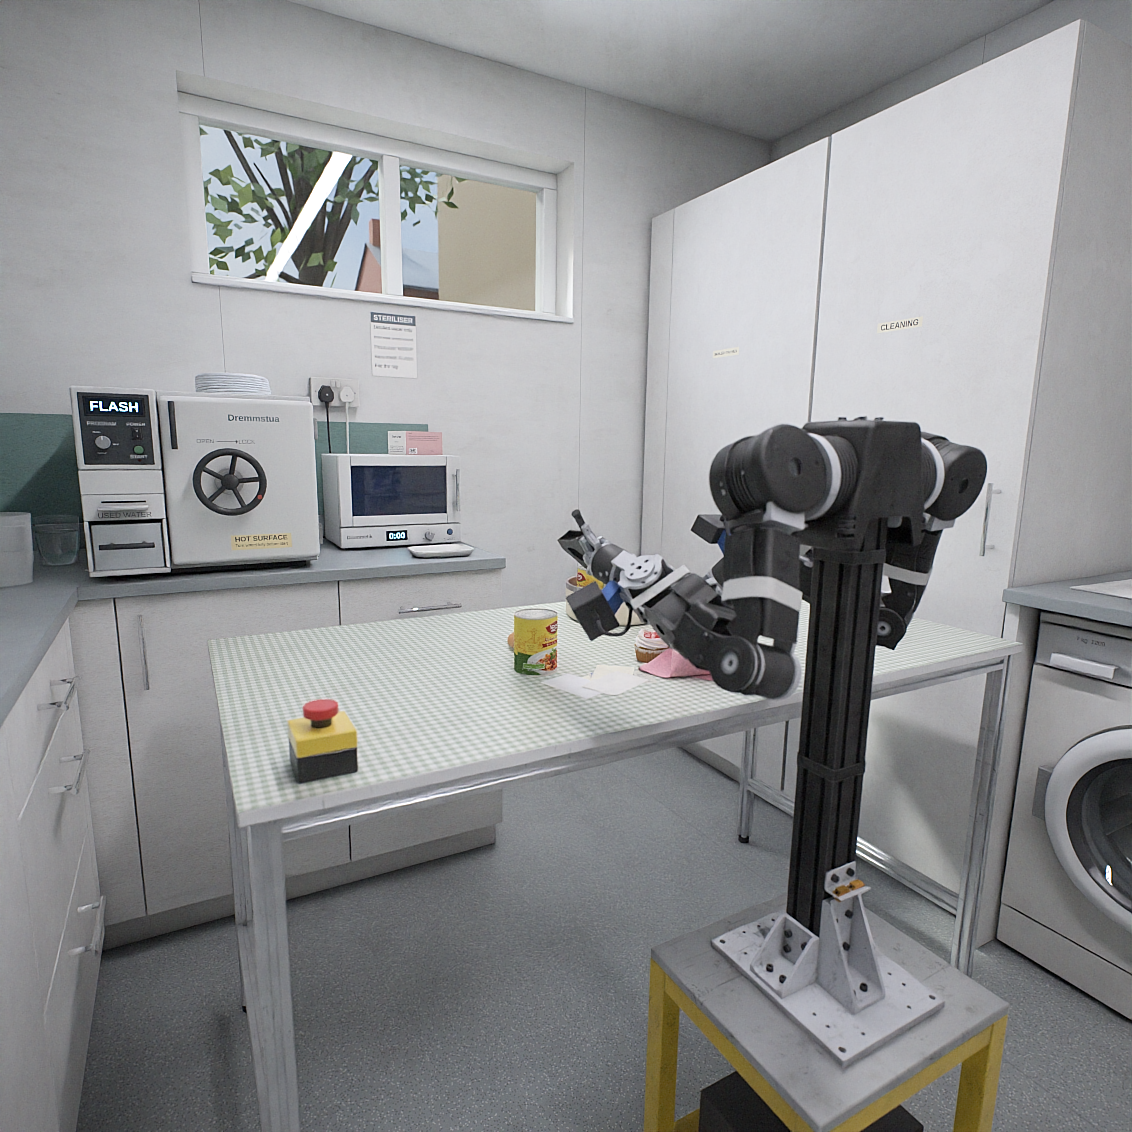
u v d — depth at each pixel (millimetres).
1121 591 1545
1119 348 1673
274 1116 828
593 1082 1351
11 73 1763
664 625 831
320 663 1246
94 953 1199
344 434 2282
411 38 2189
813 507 777
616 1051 1421
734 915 1118
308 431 1646
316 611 1727
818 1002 931
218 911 1796
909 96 2365
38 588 1447
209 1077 1351
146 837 1627
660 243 2638
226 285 2048
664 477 2722
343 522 1981
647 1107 1085
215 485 1565
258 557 1640
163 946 1698
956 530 1710
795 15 2054
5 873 869
